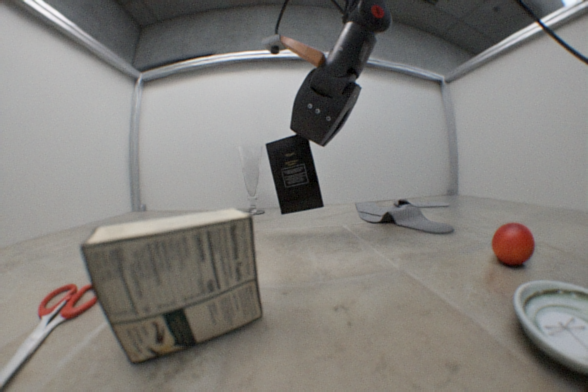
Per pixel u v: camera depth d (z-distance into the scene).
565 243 0.101
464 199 0.559
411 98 0.683
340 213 0.520
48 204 0.245
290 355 0.091
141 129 0.616
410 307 0.119
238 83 0.635
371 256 0.231
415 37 1.565
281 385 0.069
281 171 0.325
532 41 0.213
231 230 0.112
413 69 0.652
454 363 0.058
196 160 0.643
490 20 0.983
